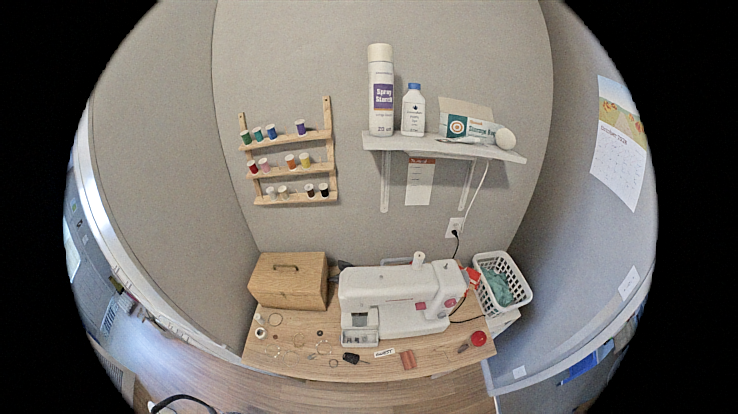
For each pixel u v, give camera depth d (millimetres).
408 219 756
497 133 409
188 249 393
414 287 465
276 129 537
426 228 785
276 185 658
